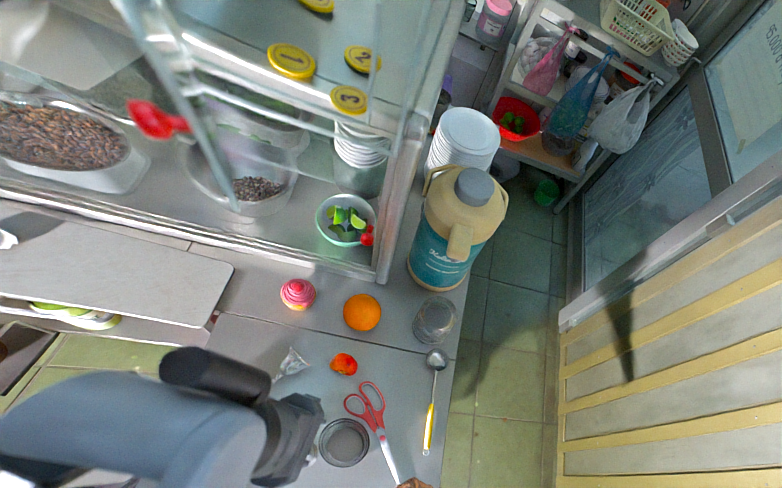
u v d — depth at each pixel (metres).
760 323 0.899
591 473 1.383
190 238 0.646
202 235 0.649
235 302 0.662
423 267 0.803
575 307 1.714
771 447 0.804
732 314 0.981
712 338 1.026
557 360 1.768
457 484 1.377
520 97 1.703
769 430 0.818
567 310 1.778
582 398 1.523
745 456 0.857
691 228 1.148
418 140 0.458
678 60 1.228
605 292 1.517
